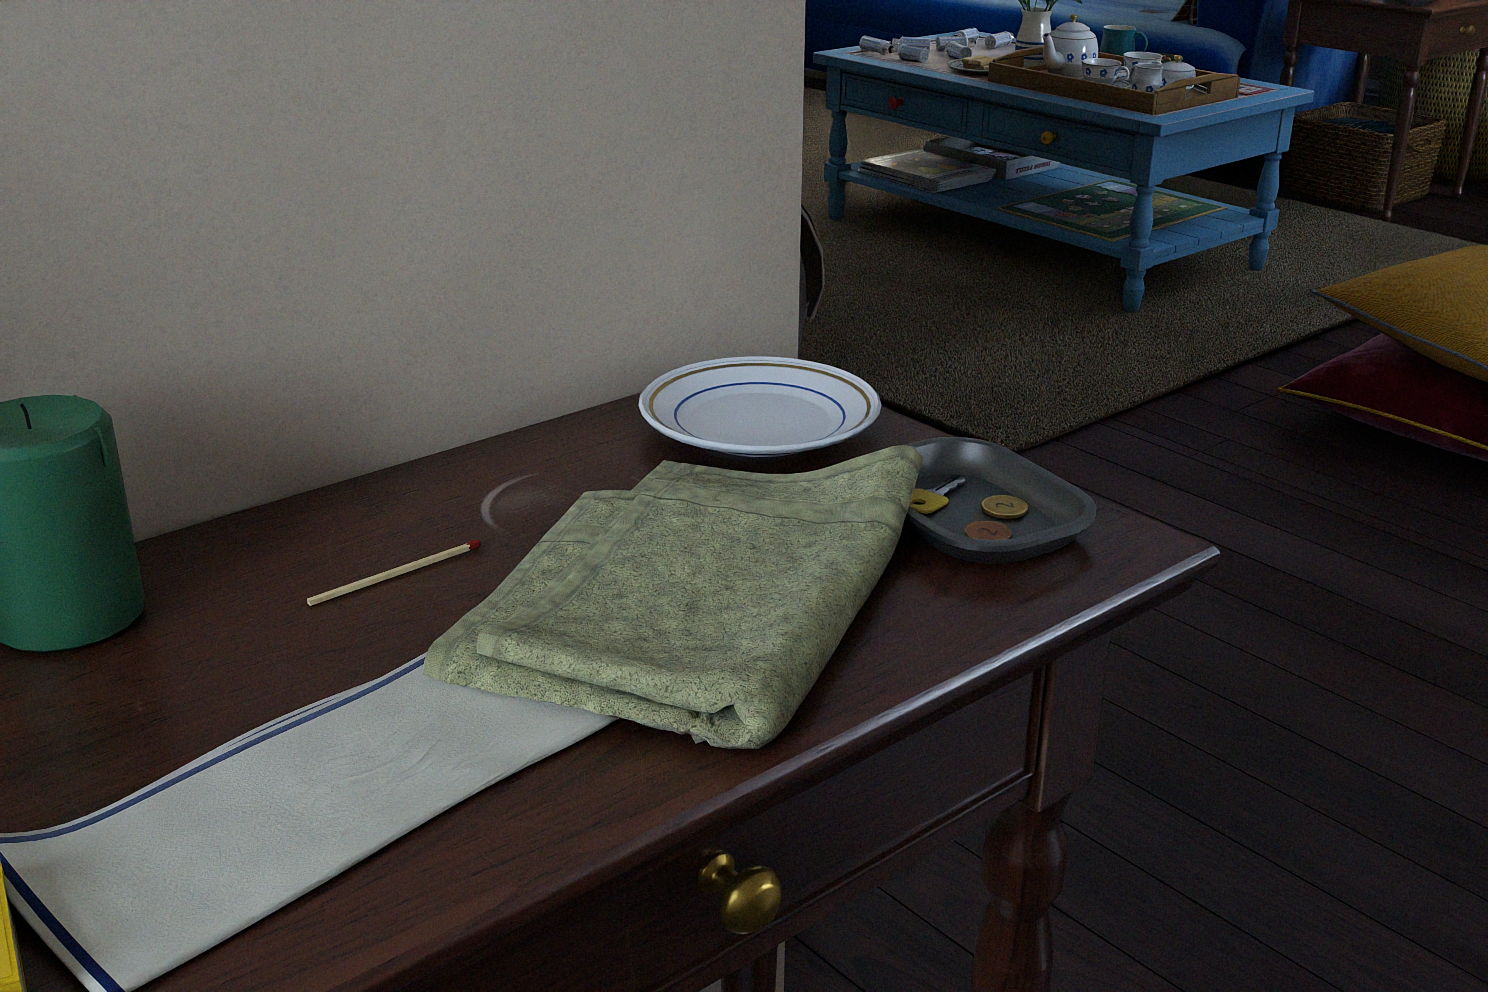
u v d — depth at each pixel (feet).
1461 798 6.300
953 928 5.589
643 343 3.199
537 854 1.869
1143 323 11.385
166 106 2.404
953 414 9.726
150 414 2.556
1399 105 13.648
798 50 3.204
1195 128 11.101
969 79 12.231
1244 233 12.217
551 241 2.963
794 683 2.107
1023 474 2.763
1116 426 9.758
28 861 1.794
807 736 2.097
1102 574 2.515
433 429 2.932
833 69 13.254
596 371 3.143
